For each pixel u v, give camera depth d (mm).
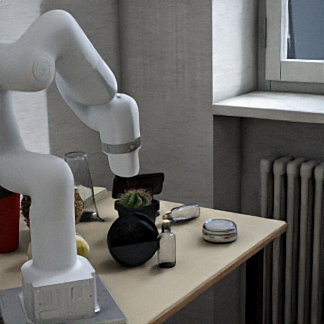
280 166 2114
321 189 2059
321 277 2168
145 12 2190
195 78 2143
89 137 2191
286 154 2249
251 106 2047
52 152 2051
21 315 1219
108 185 2308
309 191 2123
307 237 2162
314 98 2169
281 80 2305
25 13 1890
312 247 2208
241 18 2224
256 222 1717
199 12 2083
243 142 2327
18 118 1915
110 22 2212
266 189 2161
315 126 2173
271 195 2202
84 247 1479
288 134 2230
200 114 2162
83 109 1316
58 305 1180
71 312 1195
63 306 1182
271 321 2339
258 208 2352
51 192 1166
